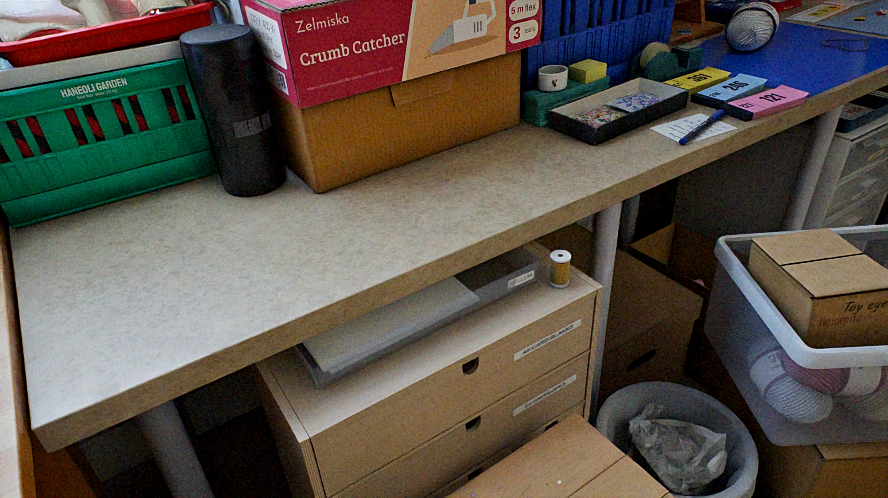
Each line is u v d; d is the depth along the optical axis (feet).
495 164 2.907
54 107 2.516
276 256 2.360
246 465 4.450
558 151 2.983
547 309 2.467
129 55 2.594
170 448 2.206
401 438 2.288
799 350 2.537
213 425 4.741
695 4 4.423
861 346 2.637
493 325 2.406
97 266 2.375
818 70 3.653
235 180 2.731
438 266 2.305
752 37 3.843
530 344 2.480
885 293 2.507
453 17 2.677
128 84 2.617
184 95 2.779
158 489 4.335
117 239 2.534
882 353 2.497
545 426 2.846
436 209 2.588
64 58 2.512
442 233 2.428
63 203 2.695
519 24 2.894
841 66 3.681
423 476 2.481
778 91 3.330
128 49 2.583
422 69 2.706
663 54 3.513
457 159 2.977
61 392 1.828
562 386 2.768
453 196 2.673
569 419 2.575
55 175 2.632
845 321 2.565
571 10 3.836
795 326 2.657
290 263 2.315
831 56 3.836
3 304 2.108
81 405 1.780
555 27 3.206
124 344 1.988
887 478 2.923
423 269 2.268
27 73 2.447
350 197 2.720
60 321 2.107
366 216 2.573
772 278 2.781
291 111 2.635
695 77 3.590
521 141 3.105
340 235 2.460
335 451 2.115
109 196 2.781
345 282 2.194
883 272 2.565
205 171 2.959
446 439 2.454
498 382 2.476
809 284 2.558
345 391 2.163
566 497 2.281
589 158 2.900
